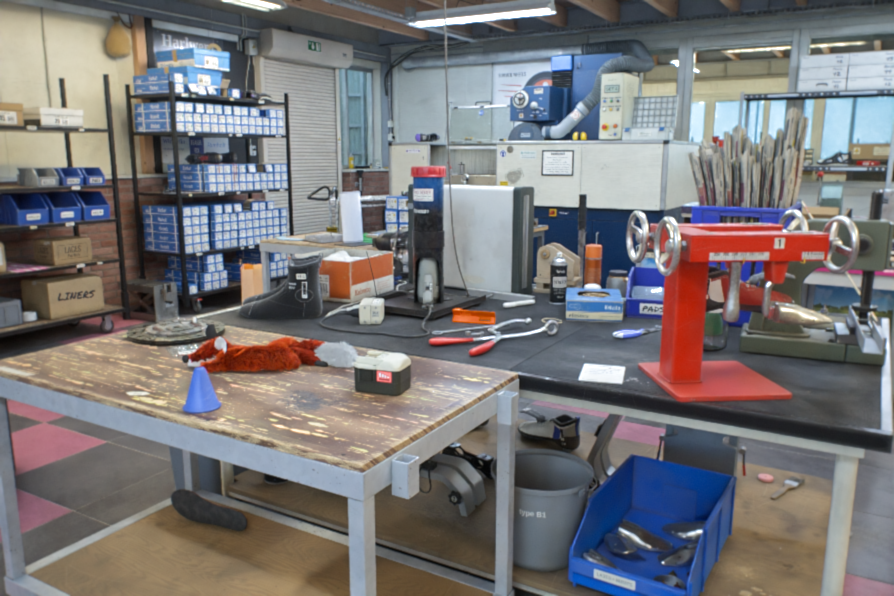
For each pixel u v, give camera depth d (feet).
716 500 7.353
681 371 5.713
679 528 7.257
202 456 8.948
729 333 7.511
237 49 24.152
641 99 22.201
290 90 26.324
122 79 20.695
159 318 19.404
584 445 9.683
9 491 6.406
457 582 6.509
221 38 23.420
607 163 21.631
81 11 19.322
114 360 6.352
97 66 20.006
